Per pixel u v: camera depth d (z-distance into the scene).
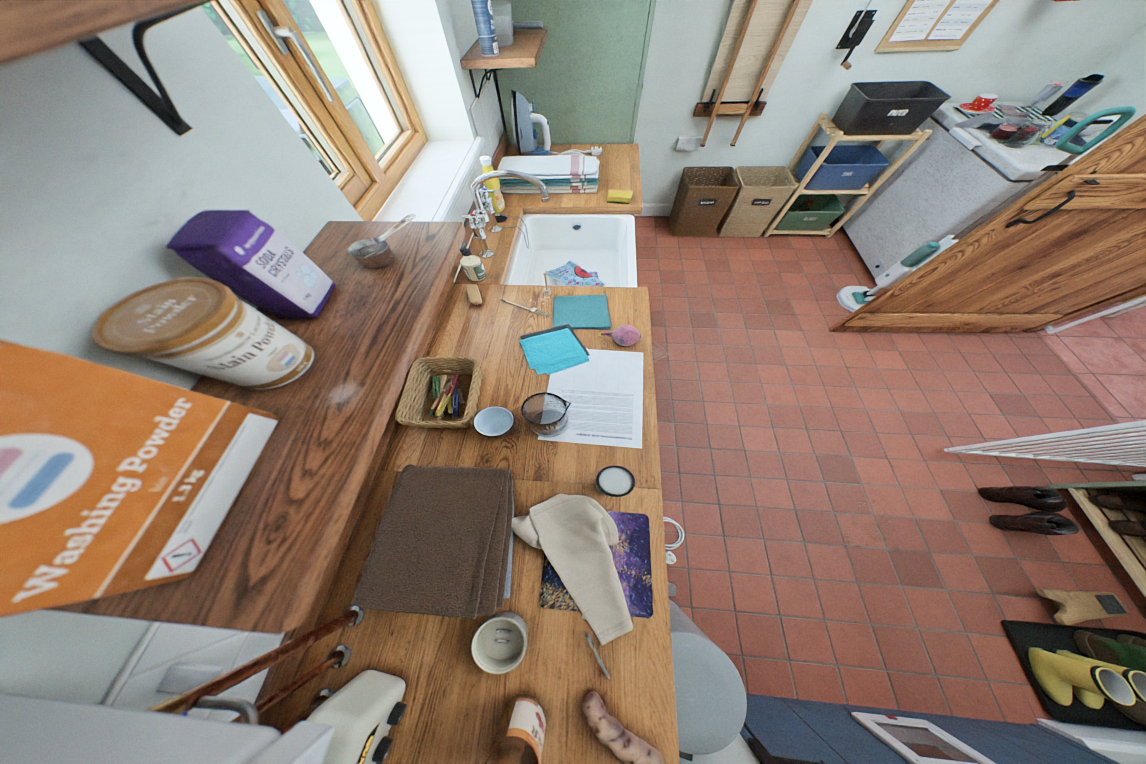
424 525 0.621
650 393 0.845
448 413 0.830
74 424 0.217
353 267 0.510
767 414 1.714
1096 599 1.214
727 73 1.748
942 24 1.571
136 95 0.334
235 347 0.320
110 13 0.151
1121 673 1.010
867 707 1.105
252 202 0.458
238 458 0.323
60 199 0.294
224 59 0.412
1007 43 1.625
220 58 0.408
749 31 1.616
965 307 1.702
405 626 0.602
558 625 0.594
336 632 0.601
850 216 2.406
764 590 1.305
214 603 0.276
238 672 0.397
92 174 0.311
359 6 0.879
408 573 0.578
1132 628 1.198
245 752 0.230
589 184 1.336
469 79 1.160
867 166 1.970
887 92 1.812
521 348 0.942
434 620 0.605
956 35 1.602
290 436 0.357
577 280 1.378
